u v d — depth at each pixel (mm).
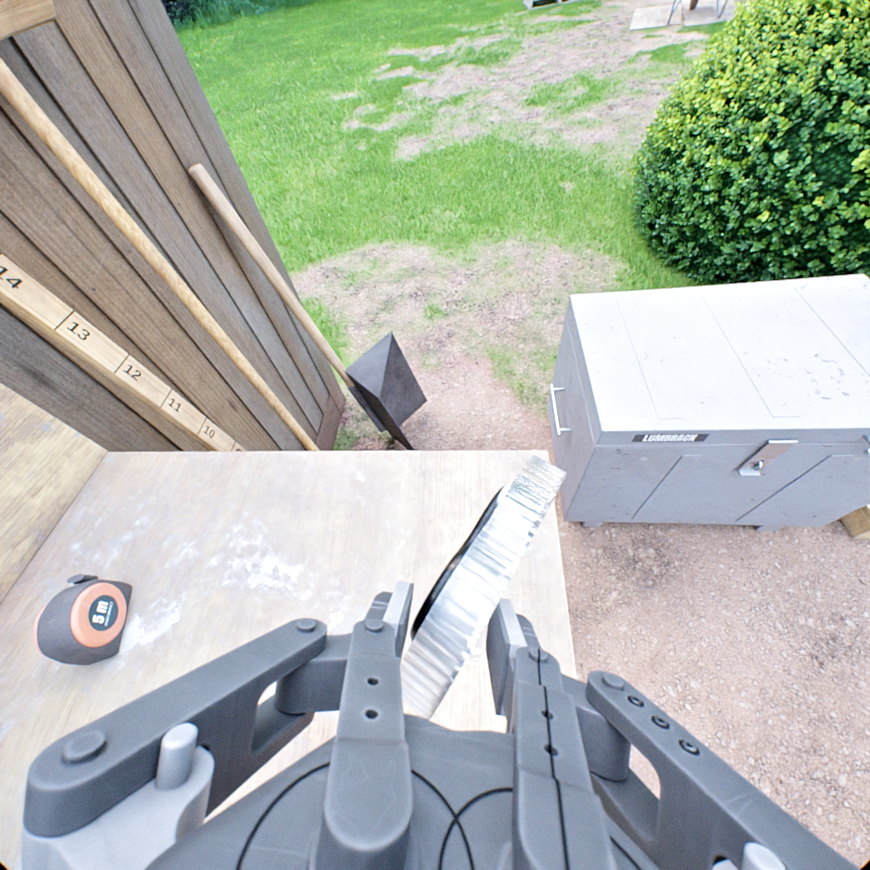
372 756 58
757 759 913
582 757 67
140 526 471
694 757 78
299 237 2792
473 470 461
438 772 66
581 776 63
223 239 938
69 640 345
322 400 1507
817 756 905
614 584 1168
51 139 479
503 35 5948
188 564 433
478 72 4898
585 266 2156
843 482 919
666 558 1193
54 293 568
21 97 449
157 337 739
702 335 949
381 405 1224
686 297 1039
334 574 406
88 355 519
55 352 569
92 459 531
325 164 3642
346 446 1608
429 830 56
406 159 3461
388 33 7267
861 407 779
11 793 330
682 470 922
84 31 621
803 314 948
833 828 836
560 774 62
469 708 324
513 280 2161
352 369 1298
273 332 1159
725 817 67
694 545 1206
